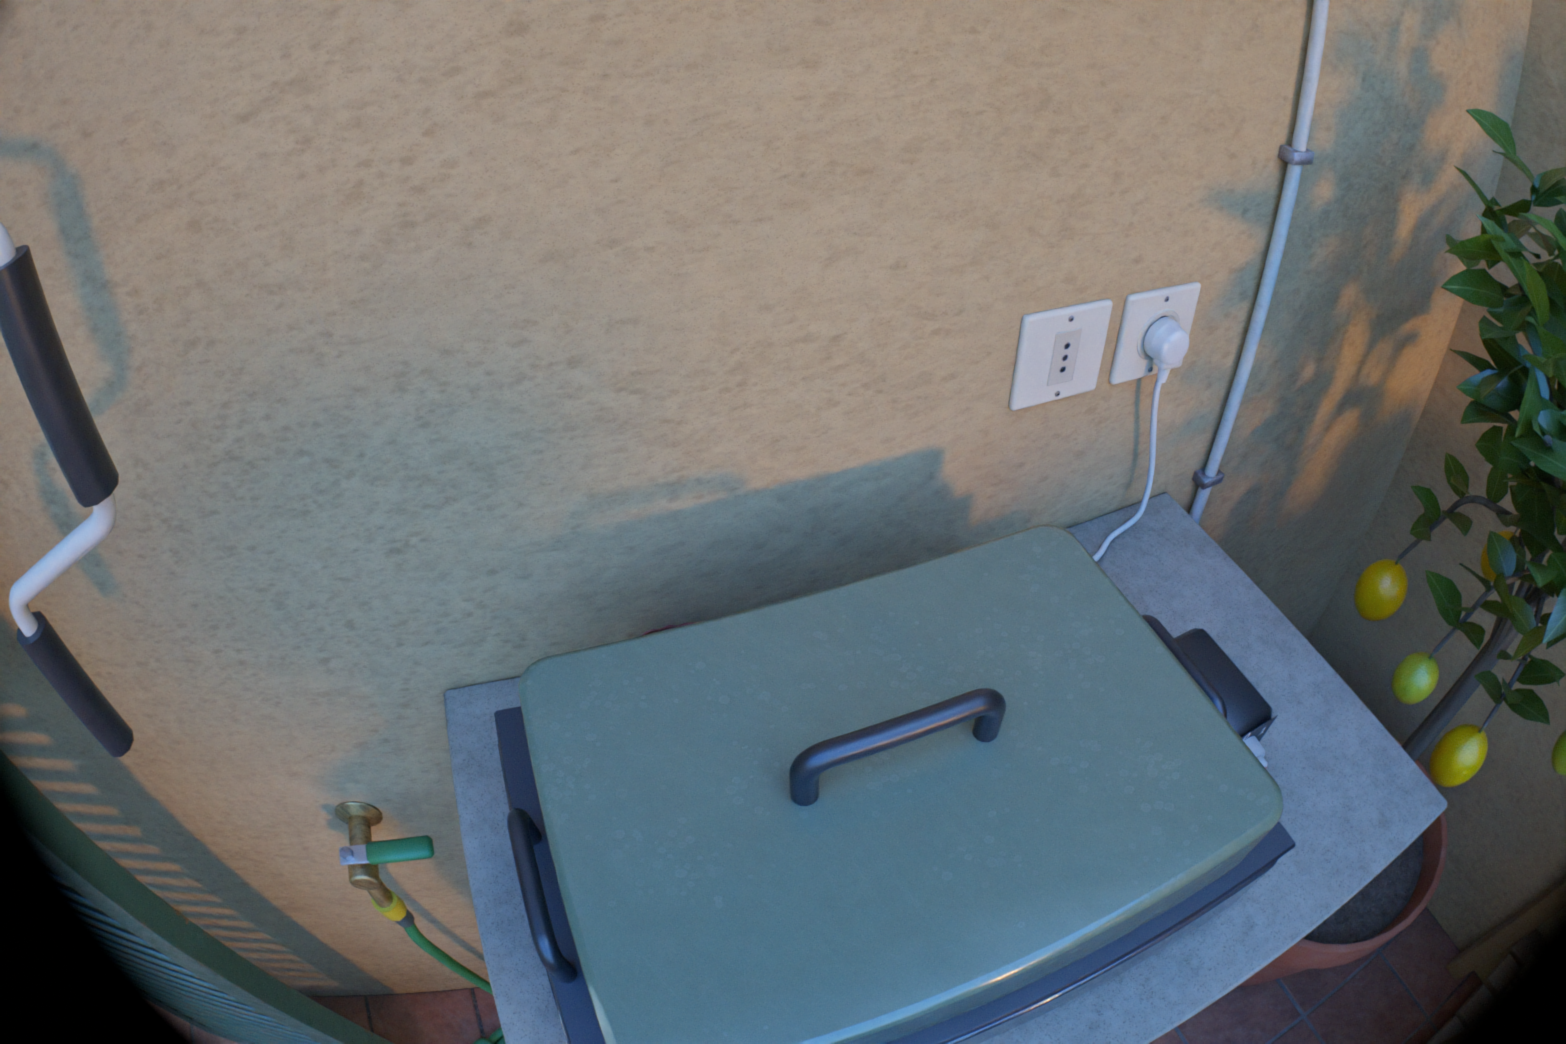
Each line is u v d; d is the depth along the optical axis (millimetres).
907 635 463
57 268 317
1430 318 888
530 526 540
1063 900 319
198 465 417
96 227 321
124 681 462
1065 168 548
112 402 370
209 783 549
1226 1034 856
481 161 407
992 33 476
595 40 397
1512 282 824
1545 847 724
